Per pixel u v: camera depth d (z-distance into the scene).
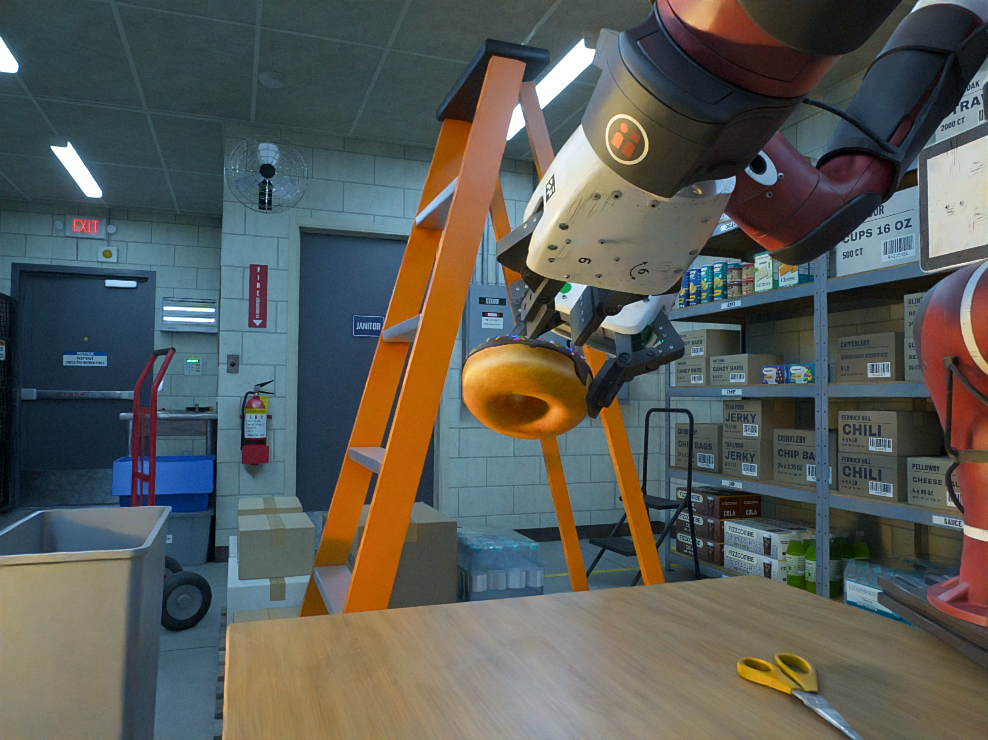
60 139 4.658
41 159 5.146
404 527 1.347
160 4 3.093
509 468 4.982
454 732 0.587
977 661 0.744
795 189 0.645
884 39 3.338
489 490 4.927
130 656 1.189
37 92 4.000
